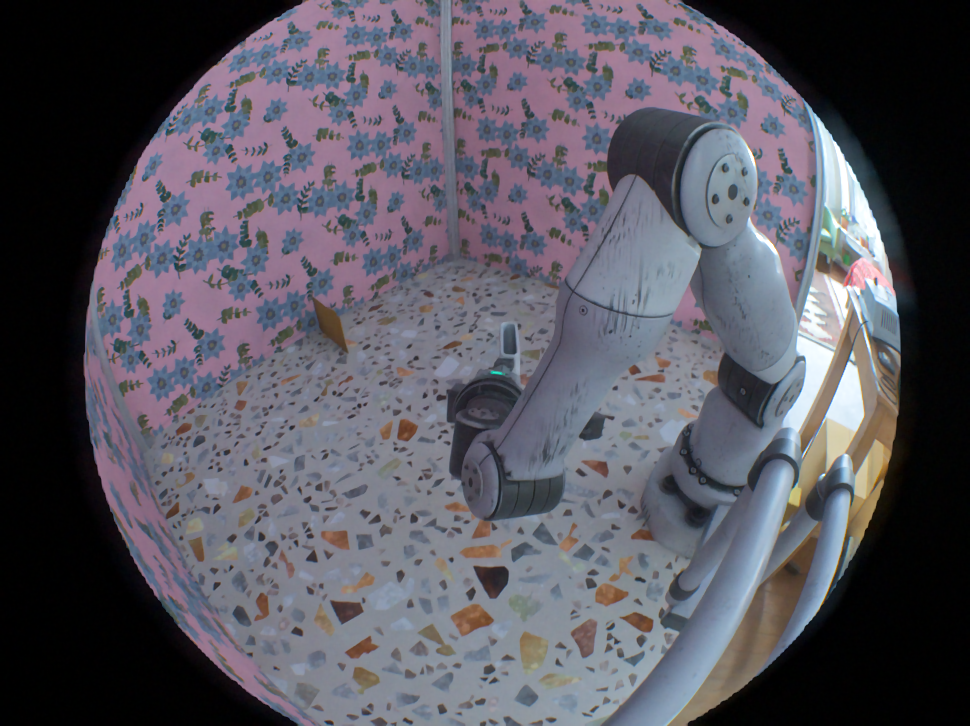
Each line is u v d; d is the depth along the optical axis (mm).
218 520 419
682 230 159
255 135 509
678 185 145
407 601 364
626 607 350
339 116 626
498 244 952
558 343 203
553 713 257
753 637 781
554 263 885
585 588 373
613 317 176
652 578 374
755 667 650
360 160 713
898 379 473
